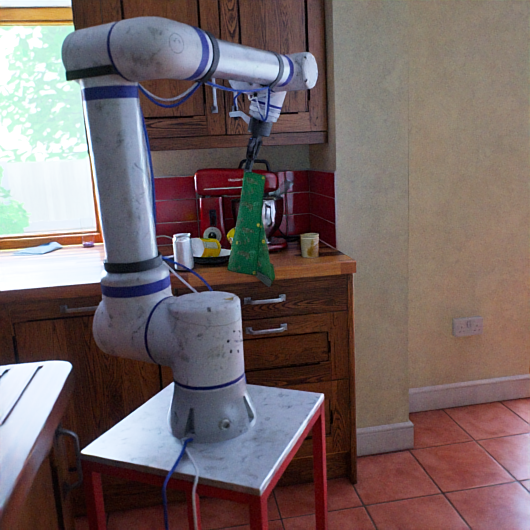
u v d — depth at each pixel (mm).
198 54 1128
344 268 1977
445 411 2723
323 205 2354
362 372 2316
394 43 2098
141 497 2080
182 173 2474
